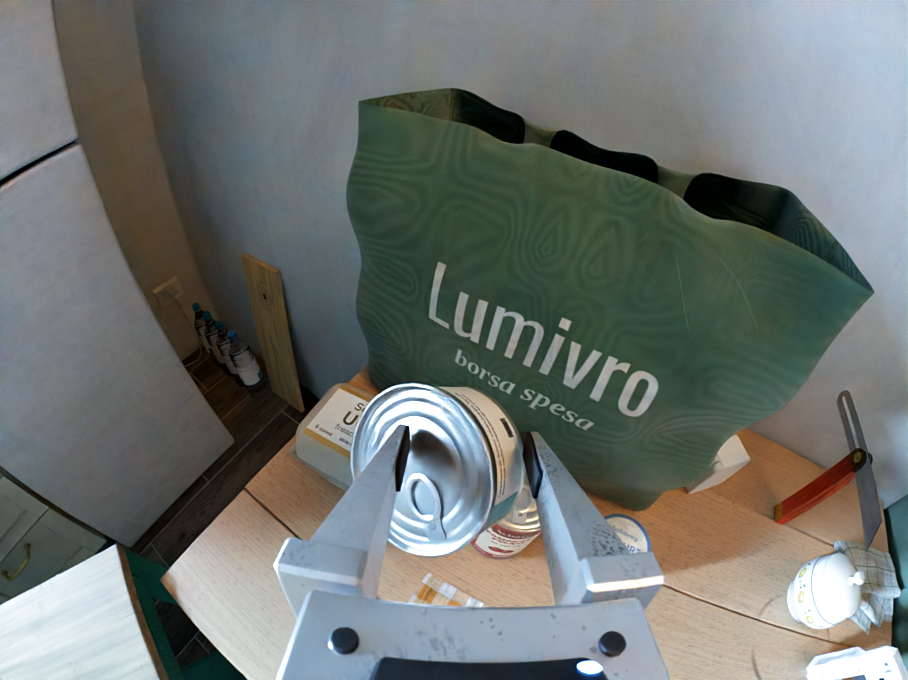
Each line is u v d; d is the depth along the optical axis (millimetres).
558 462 141
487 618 66
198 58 578
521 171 228
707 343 200
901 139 155
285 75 518
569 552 97
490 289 258
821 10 141
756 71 224
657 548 336
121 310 610
